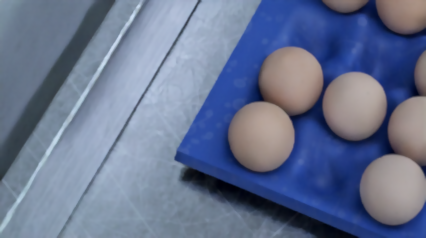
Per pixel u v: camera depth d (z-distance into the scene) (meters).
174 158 0.875
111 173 0.891
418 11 0.881
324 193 0.865
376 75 0.912
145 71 0.909
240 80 0.892
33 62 0.958
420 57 0.863
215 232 0.861
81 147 0.847
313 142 0.862
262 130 0.829
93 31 1.043
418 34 0.907
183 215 0.870
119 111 0.889
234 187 0.878
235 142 0.838
